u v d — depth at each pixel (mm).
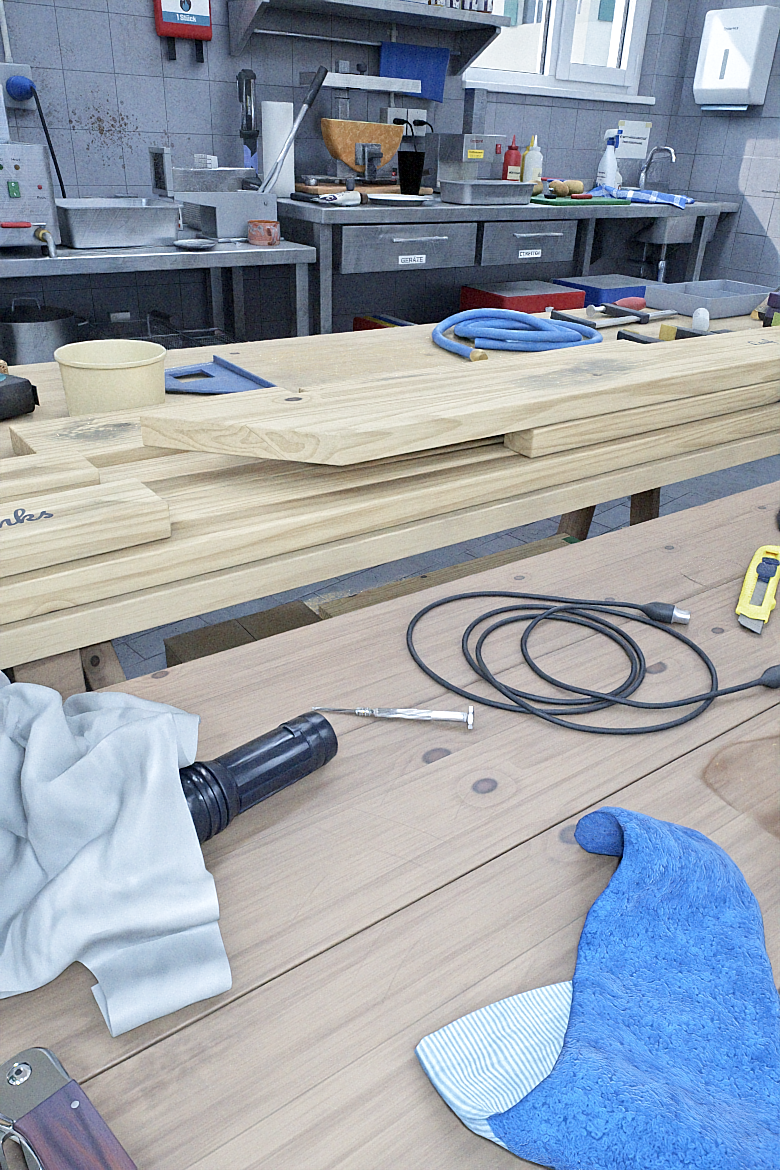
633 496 1939
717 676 575
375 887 402
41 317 2211
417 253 2565
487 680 556
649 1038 325
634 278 3498
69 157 2544
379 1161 295
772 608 659
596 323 1473
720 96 3590
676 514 826
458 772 477
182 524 624
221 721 510
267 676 554
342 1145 299
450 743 500
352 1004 348
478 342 1297
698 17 3695
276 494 683
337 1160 295
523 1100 290
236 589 623
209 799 406
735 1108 304
